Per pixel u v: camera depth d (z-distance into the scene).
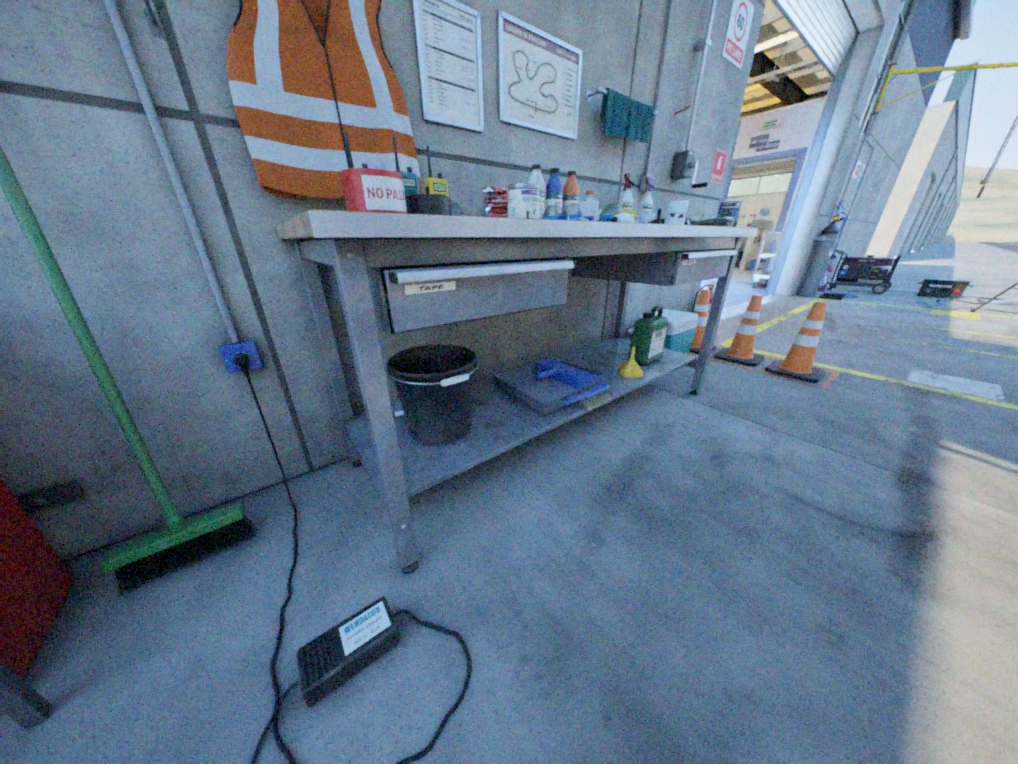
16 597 0.668
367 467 0.920
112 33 0.667
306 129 0.852
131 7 0.671
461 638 0.697
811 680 0.632
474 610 0.755
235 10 0.755
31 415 0.760
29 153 0.652
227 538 0.892
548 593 0.790
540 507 1.044
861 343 2.626
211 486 1.027
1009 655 0.667
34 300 0.711
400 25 0.952
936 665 0.652
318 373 1.115
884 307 3.956
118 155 0.719
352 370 1.183
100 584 0.820
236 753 0.547
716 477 1.169
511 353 1.647
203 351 0.912
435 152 1.125
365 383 0.607
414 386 0.905
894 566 0.849
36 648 0.680
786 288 4.720
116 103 0.699
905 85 4.943
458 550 0.901
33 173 0.662
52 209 0.689
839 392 1.801
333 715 0.590
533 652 0.678
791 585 0.804
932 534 0.939
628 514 1.015
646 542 0.921
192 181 0.798
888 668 0.648
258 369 1.005
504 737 0.562
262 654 0.678
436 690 0.622
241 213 0.870
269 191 0.862
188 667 0.658
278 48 0.776
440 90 1.065
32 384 0.746
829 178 4.113
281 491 1.120
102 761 0.540
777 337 2.802
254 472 1.090
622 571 0.841
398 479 0.723
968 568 0.842
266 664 0.662
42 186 0.673
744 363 2.200
